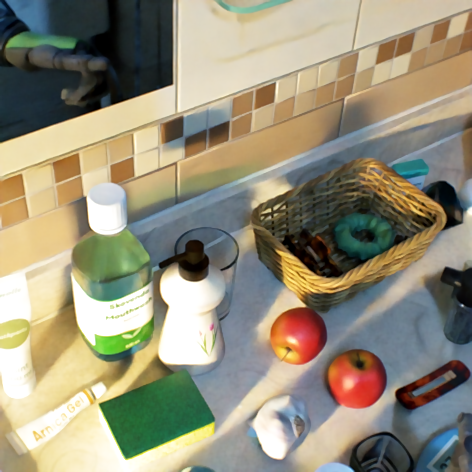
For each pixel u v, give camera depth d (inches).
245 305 40.17
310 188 42.29
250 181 42.38
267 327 39.28
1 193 33.98
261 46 37.47
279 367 37.68
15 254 36.50
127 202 38.60
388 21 41.55
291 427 33.34
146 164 37.81
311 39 39.10
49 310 38.90
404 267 41.95
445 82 47.79
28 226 35.94
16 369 34.58
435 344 39.07
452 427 35.89
